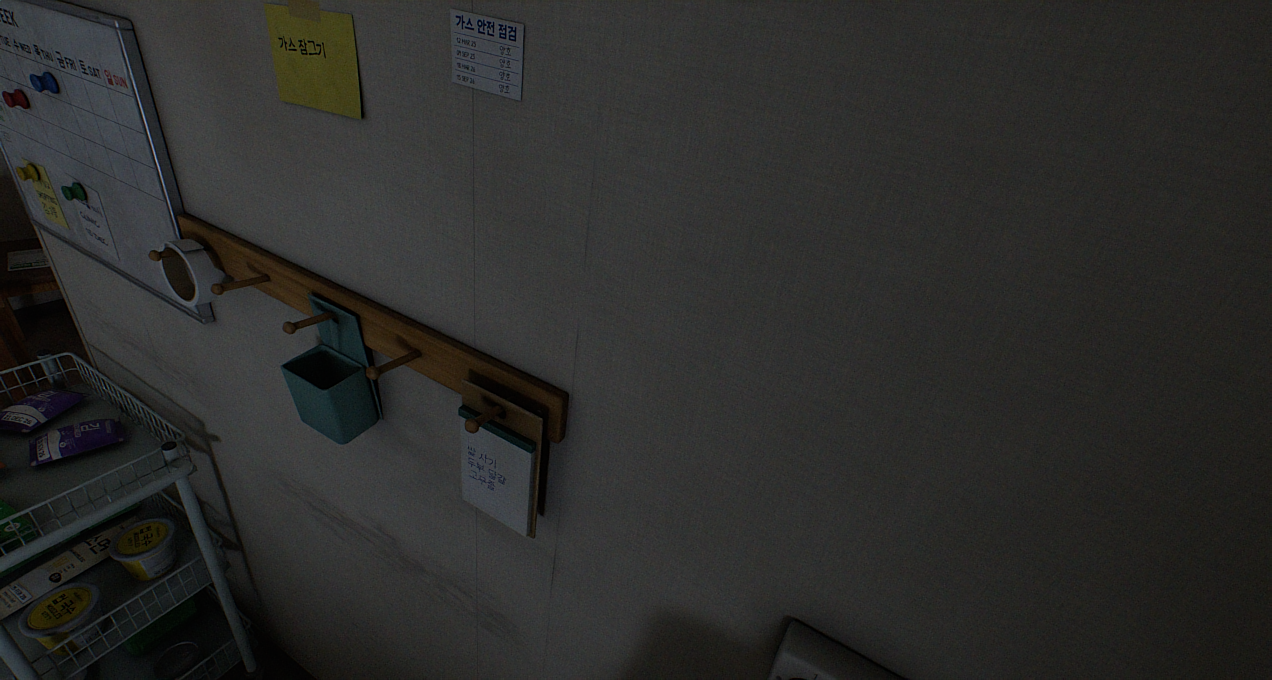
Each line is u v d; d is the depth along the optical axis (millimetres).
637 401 497
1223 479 310
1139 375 310
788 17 324
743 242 391
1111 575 359
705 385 455
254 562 1224
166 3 602
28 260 2057
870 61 313
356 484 833
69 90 759
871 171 335
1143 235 286
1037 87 283
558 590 679
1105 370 317
